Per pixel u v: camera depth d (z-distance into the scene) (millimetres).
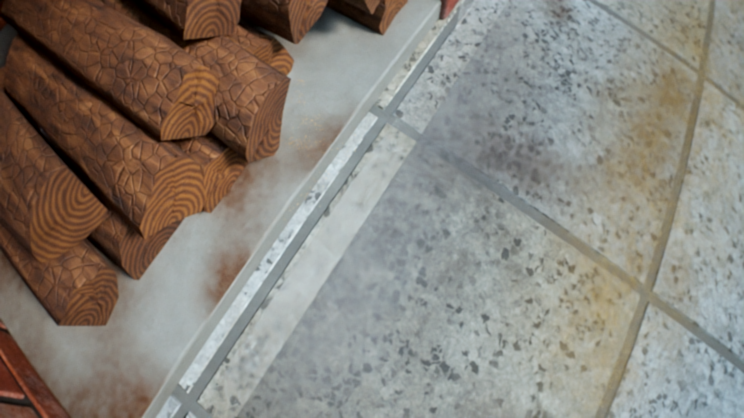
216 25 448
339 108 549
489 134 578
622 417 445
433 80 609
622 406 449
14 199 339
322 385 463
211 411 449
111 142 385
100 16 390
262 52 494
